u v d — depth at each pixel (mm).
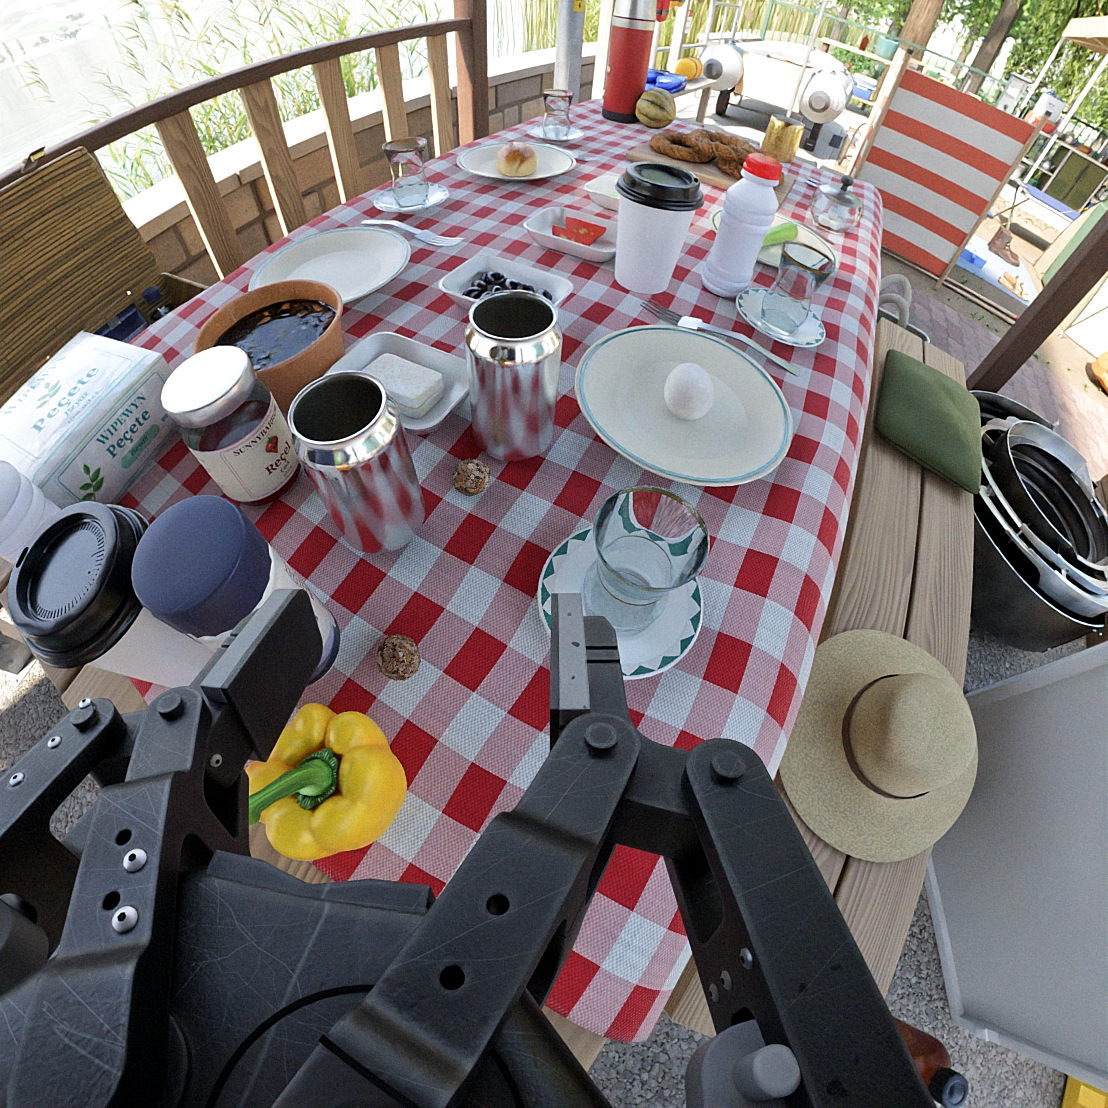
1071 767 538
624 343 439
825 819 523
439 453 389
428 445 393
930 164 1679
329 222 573
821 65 3360
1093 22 2337
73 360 335
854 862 502
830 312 518
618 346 436
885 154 1763
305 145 1352
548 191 653
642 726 292
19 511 227
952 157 1590
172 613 171
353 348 410
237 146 1345
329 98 1026
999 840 661
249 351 394
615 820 69
